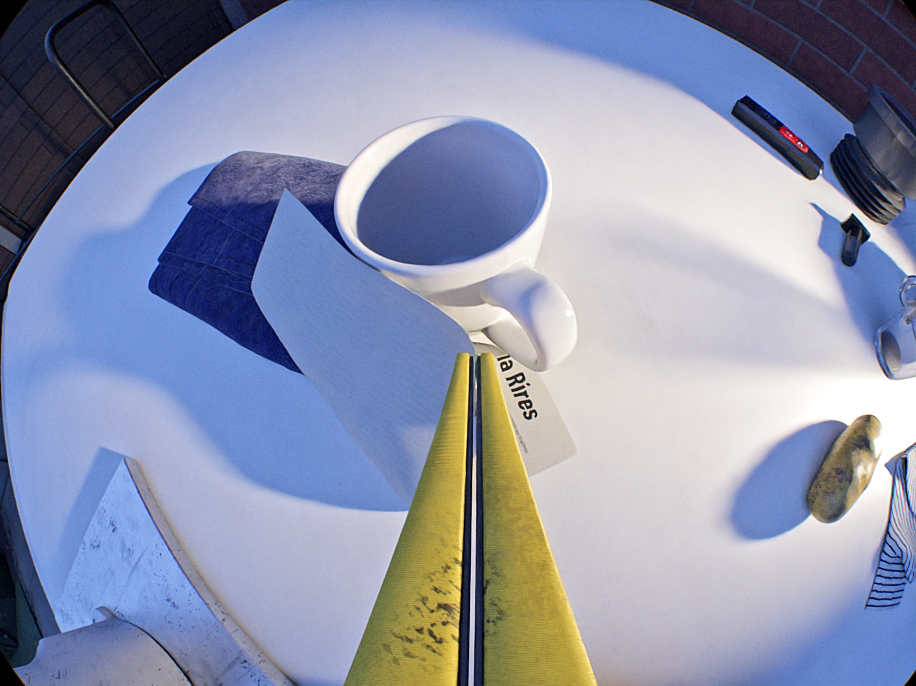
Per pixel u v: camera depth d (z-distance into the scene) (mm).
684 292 209
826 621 116
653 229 226
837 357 181
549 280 115
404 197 170
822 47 259
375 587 168
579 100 278
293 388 209
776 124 237
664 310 206
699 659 131
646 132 260
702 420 182
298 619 162
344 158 273
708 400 185
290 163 251
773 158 247
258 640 156
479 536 59
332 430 199
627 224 228
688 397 187
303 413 204
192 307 212
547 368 127
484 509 63
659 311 206
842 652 98
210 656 138
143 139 372
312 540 178
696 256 217
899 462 138
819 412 171
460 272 111
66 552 171
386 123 284
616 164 248
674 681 129
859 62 215
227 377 216
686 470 174
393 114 288
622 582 158
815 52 278
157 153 341
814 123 272
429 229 199
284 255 151
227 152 304
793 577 138
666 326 203
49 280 301
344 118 295
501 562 53
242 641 147
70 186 398
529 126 268
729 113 271
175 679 120
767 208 227
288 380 211
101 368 232
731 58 320
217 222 229
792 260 210
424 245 206
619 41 324
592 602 156
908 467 129
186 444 202
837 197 229
